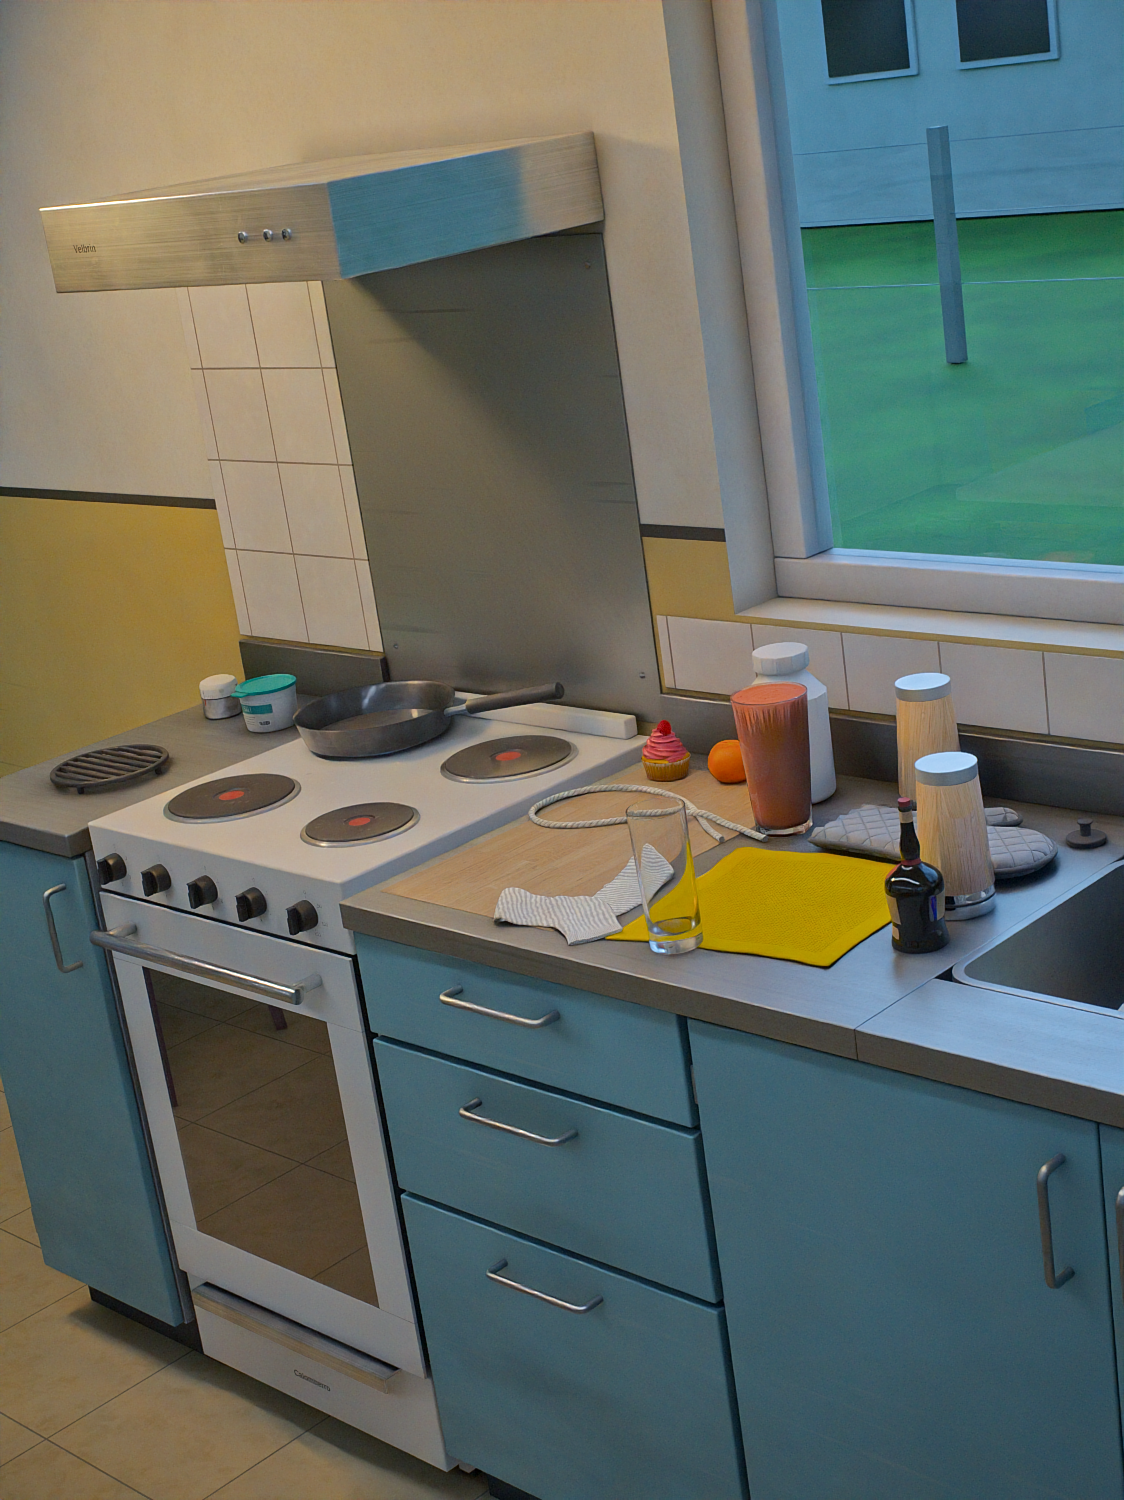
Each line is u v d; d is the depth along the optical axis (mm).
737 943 2469
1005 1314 2218
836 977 2354
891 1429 2384
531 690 3236
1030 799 2764
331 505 3549
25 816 3296
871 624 2890
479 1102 2706
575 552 3201
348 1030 2885
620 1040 2494
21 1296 3793
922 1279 2283
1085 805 2710
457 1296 2872
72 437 3998
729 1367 2554
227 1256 3280
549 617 3280
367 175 2679
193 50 3445
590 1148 2590
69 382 3952
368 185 2682
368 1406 3157
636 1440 2703
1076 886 2494
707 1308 2537
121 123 3624
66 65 3676
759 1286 2460
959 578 2869
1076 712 2696
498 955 2587
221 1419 3359
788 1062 2320
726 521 2999
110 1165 3408
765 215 2906
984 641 2760
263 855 2944
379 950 2756
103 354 3855
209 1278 3337
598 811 2960
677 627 3109
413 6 3096
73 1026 3353
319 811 3087
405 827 2958
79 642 4190
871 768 2925
